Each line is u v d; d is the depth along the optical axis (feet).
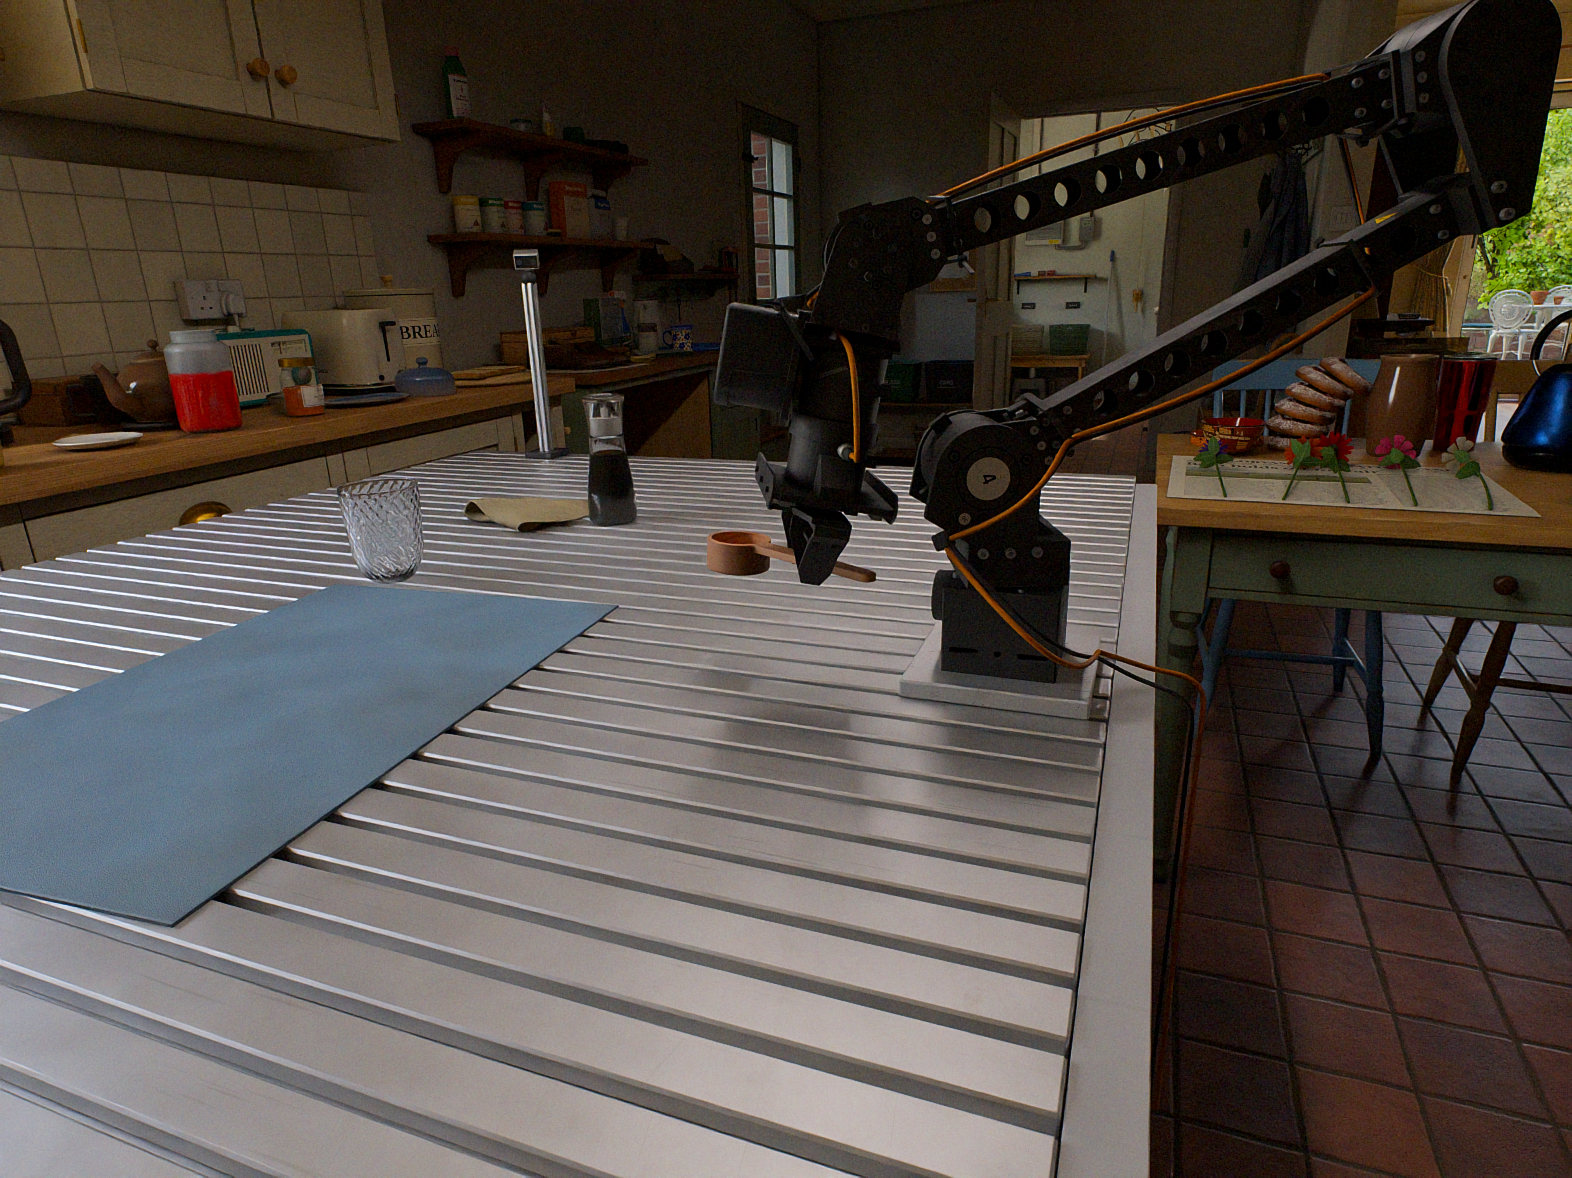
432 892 1.618
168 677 2.526
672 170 13.491
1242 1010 4.875
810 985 1.374
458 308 9.611
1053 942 1.423
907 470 5.043
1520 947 5.262
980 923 1.470
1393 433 6.161
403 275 8.877
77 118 6.051
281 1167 1.093
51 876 1.656
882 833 1.719
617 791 1.904
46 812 1.867
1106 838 1.699
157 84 5.590
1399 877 5.898
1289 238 12.474
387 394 6.747
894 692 2.323
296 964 1.428
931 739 2.067
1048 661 2.204
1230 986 5.042
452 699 2.331
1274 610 10.605
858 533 3.793
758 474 2.317
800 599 3.017
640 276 12.646
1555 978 5.026
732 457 11.817
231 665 2.596
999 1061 1.210
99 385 5.577
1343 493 5.234
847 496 2.066
